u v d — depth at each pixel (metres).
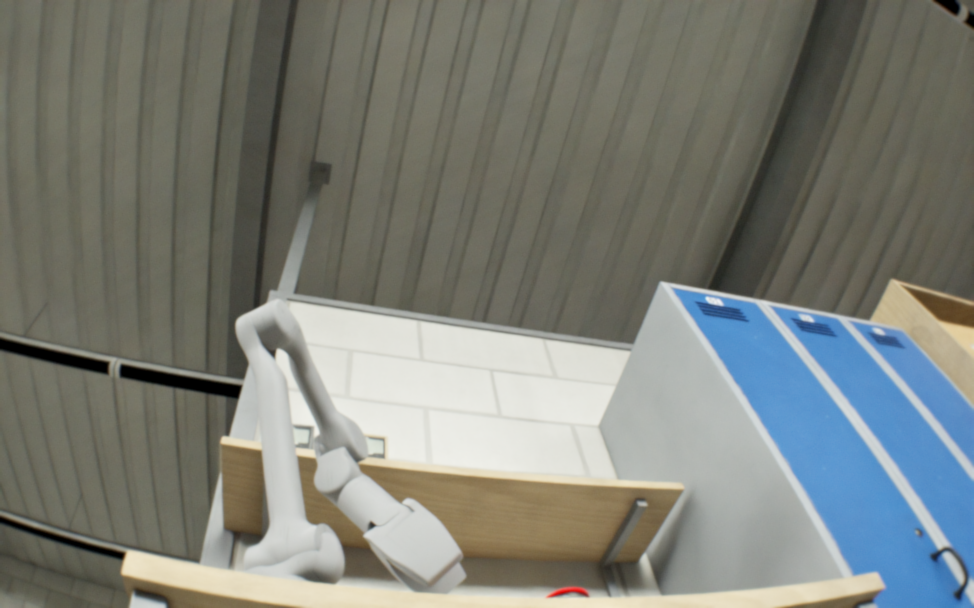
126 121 2.690
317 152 2.885
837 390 1.246
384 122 2.850
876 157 3.187
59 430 3.549
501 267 3.285
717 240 3.357
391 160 2.966
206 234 3.022
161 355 3.342
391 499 0.873
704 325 1.357
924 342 1.597
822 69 2.734
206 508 3.975
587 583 1.243
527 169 3.047
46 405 3.443
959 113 3.083
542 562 1.270
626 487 1.176
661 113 2.973
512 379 1.815
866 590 0.662
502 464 1.505
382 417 1.548
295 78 2.704
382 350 1.786
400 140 2.923
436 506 1.146
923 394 1.332
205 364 3.399
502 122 2.906
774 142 3.064
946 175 3.266
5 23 2.332
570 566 1.275
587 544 1.254
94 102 2.619
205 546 1.087
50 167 2.735
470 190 3.081
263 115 2.526
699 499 1.187
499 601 0.580
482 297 3.386
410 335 1.884
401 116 2.867
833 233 3.388
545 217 3.192
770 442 1.028
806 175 3.185
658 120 2.990
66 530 3.538
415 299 3.326
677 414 1.330
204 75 2.642
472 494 1.139
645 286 3.430
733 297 1.532
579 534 1.234
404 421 1.556
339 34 2.631
